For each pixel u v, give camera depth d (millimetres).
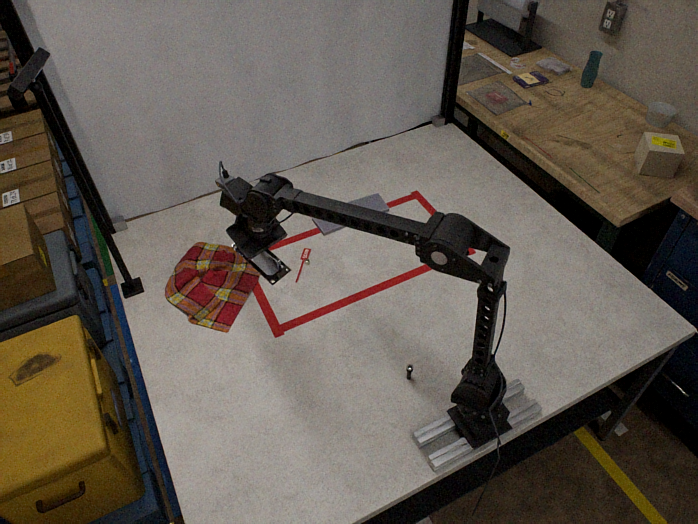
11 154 2749
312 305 1554
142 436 2020
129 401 1983
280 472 1219
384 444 1258
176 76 1594
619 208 1660
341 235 1752
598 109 2057
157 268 1674
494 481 1875
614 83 2184
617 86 2176
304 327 1500
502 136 1997
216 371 1410
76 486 1514
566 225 1754
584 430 1992
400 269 1641
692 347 1660
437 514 1804
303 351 1445
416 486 1188
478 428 1178
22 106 3073
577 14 2225
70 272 1996
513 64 2296
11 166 2675
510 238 1719
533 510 1802
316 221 1779
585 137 1929
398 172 1973
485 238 924
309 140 1977
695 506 1788
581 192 1736
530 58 2359
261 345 1463
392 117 2078
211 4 1495
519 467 1906
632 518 1771
